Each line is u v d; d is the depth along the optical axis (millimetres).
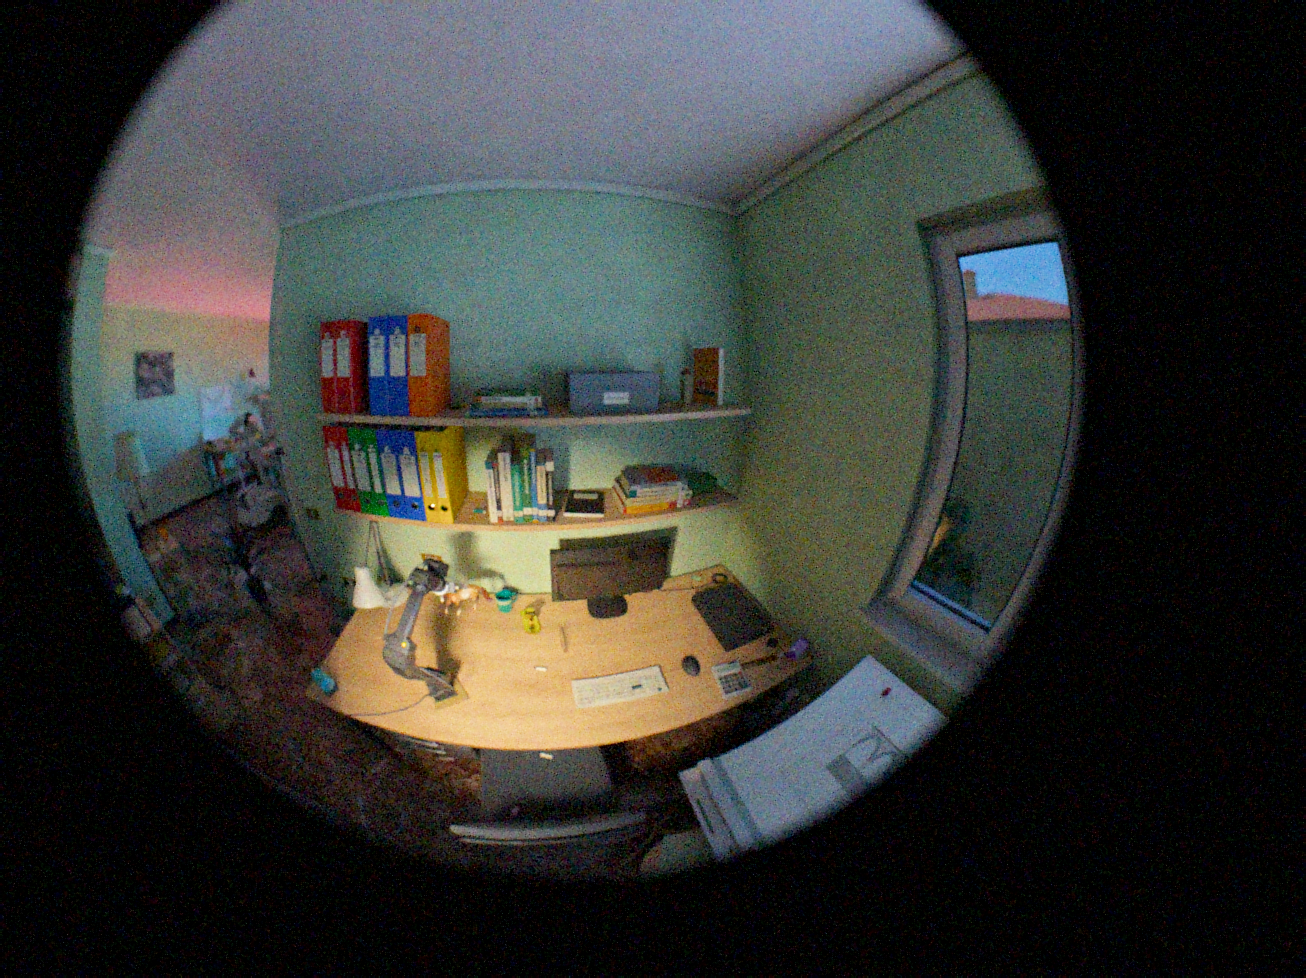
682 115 706
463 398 1207
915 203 357
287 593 1254
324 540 1144
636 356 1278
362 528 1172
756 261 1211
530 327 1223
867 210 548
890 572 450
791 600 807
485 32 383
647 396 1043
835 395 798
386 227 1120
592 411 1027
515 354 1222
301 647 841
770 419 1169
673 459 1325
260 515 1888
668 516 1015
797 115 540
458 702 554
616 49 461
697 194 1233
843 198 633
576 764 417
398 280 1145
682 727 719
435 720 451
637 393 1039
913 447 454
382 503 940
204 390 2077
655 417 986
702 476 1209
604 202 1228
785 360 1075
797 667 536
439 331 1023
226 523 1630
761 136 710
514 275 1204
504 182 1146
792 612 773
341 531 1157
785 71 385
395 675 602
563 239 1218
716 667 673
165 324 1271
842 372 766
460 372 1200
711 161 943
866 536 559
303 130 510
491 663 779
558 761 432
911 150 289
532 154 984
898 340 524
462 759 508
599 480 1290
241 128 321
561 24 380
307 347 1100
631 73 549
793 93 455
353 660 594
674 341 1295
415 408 915
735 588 1095
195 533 1134
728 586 1123
